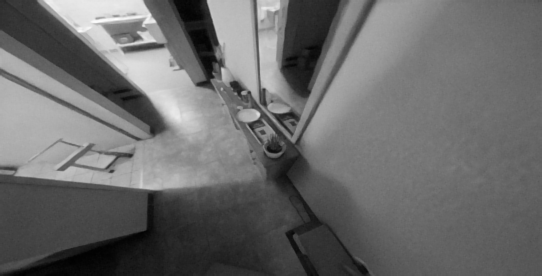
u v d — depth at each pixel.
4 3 1.235
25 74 0.857
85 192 0.786
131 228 0.930
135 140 1.667
